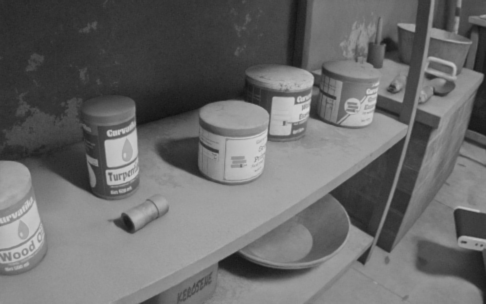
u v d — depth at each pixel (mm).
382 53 1255
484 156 1665
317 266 911
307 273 890
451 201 1319
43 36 640
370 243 992
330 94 833
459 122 1234
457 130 1253
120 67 767
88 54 711
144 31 775
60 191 586
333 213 1009
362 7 1316
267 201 576
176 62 855
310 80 745
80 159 687
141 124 840
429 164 1024
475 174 1501
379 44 1268
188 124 844
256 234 526
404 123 860
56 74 682
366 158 712
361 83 785
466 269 950
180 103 902
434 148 1003
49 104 692
